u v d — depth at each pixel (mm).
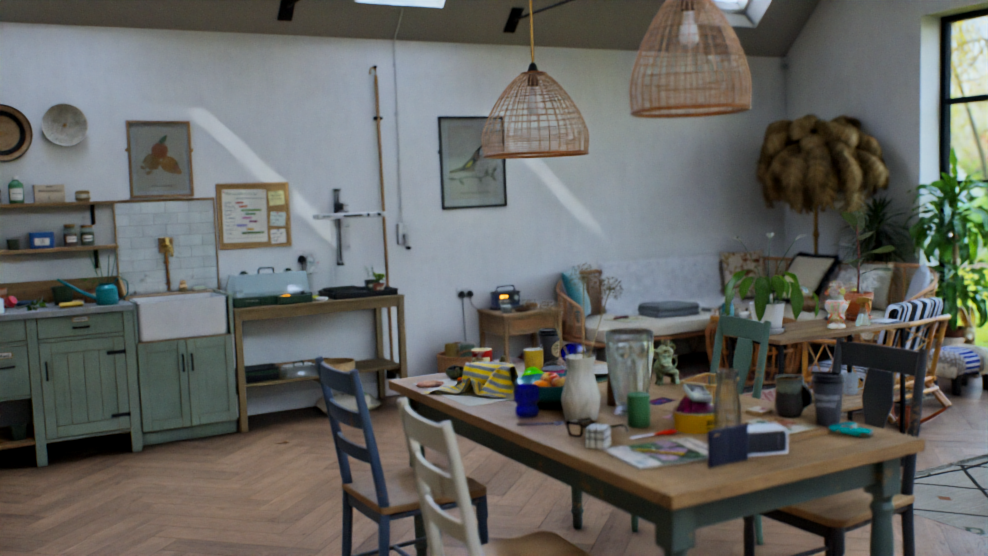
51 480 5309
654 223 8319
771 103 8863
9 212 5964
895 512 3118
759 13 8387
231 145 6576
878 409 3307
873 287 7542
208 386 6109
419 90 7203
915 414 3153
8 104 5923
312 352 6943
